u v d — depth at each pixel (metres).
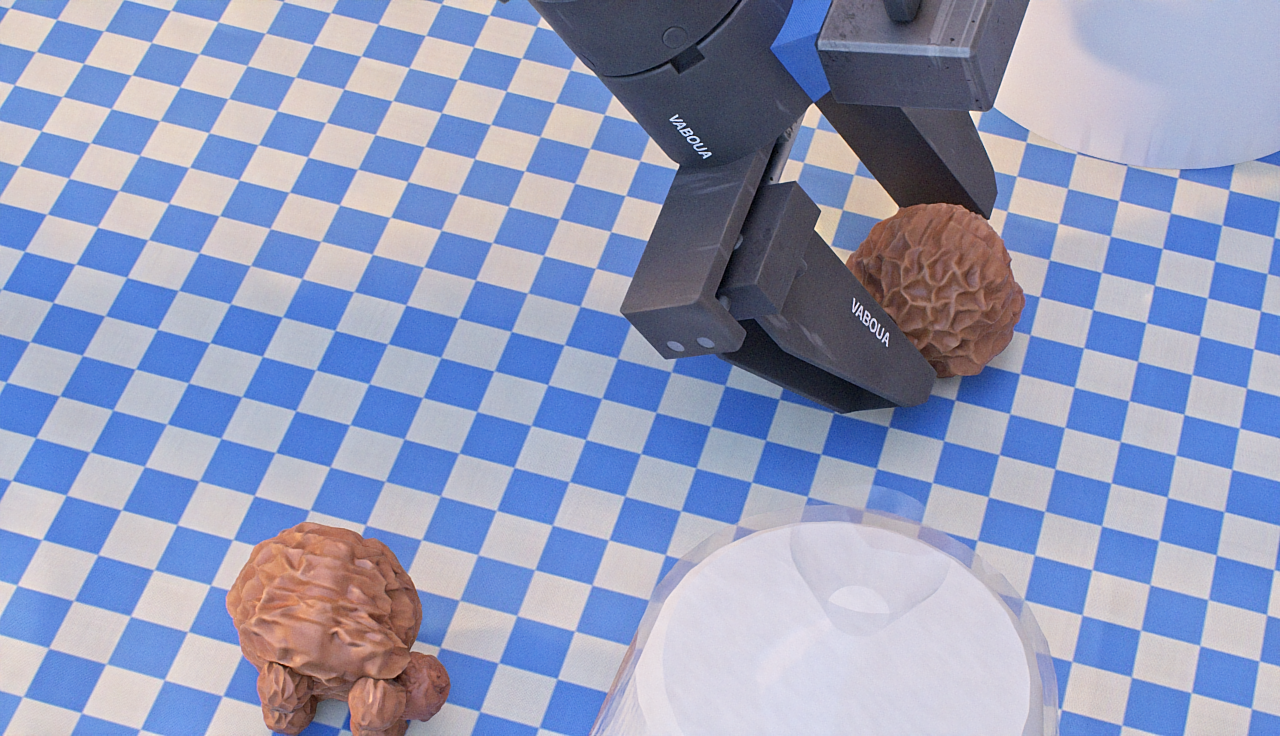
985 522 0.764
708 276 0.699
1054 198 0.850
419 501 0.758
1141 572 0.756
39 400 0.773
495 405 0.782
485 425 0.777
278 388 0.781
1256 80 0.830
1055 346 0.809
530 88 0.869
